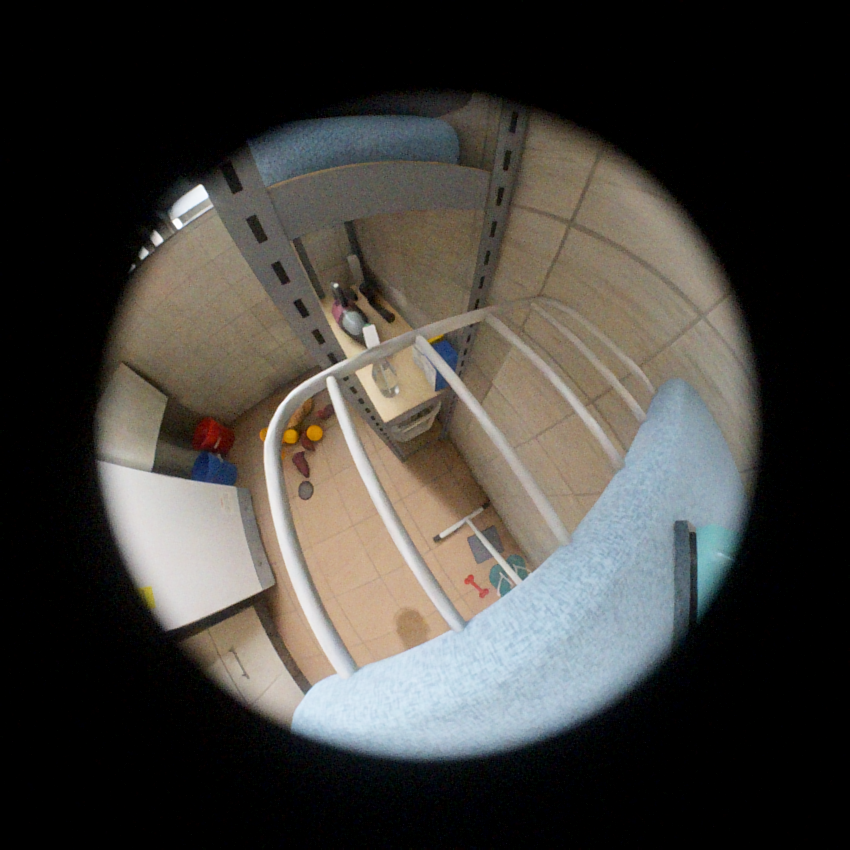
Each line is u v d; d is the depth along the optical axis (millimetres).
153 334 289
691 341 57
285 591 600
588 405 189
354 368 82
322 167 60
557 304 113
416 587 664
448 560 718
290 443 945
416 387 473
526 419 326
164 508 267
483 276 201
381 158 70
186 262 241
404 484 866
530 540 565
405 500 835
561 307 113
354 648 505
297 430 980
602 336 99
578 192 63
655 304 72
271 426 66
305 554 700
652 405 74
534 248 139
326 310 653
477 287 215
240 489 716
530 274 166
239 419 1014
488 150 79
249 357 792
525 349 86
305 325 143
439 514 808
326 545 729
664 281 56
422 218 238
